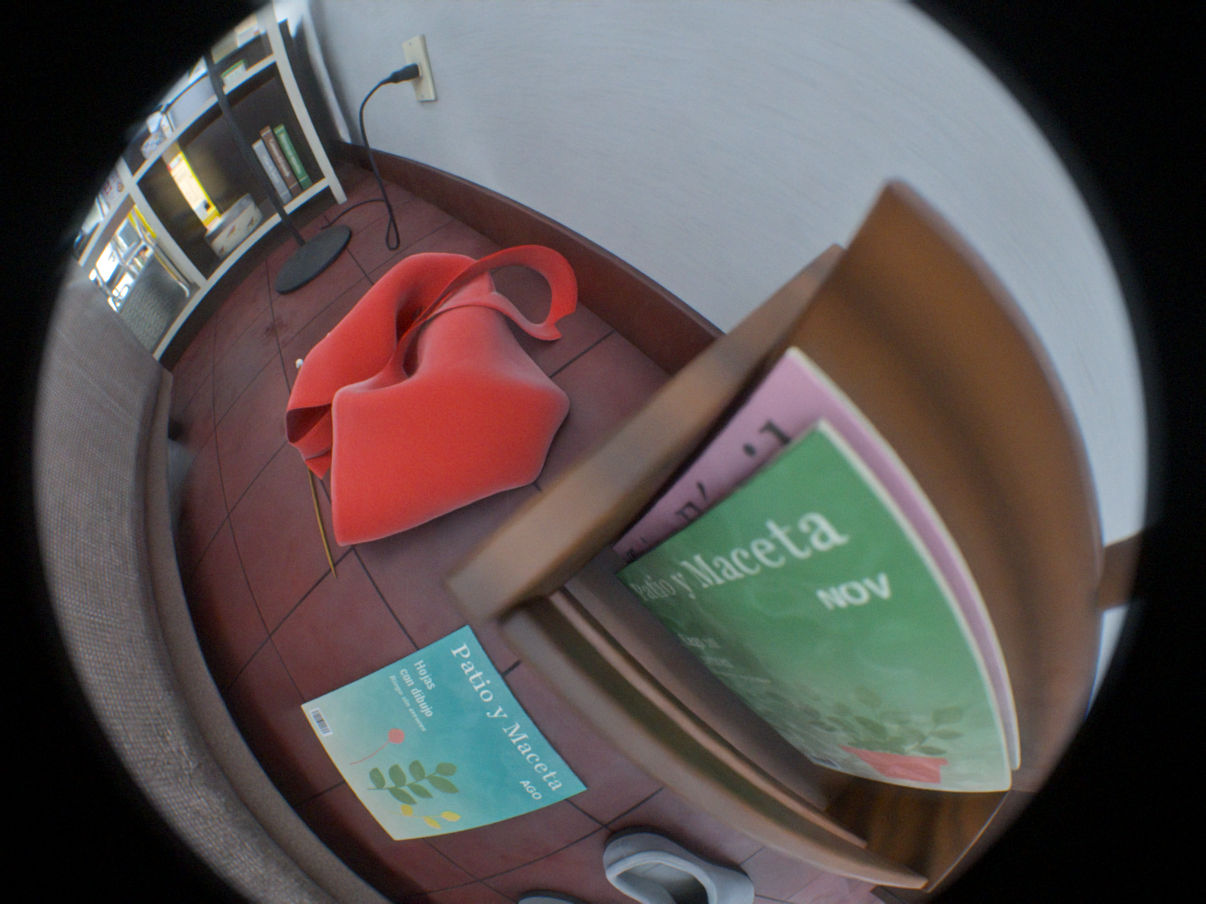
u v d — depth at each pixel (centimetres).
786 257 17.4
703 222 20.4
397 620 28.1
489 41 14.0
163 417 26.1
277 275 46.1
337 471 24.5
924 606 5.3
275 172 36.0
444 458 25.6
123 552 9.8
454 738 23.9
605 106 16.6
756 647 13.8
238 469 33.0
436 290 33.5
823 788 16.4
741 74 9.0
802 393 6.9
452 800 21.0
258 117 28.7
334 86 33.7
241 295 47.6
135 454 16.3
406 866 15.8
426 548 30.6
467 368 25.6
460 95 23.0
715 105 11.9
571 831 20.6
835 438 6.1
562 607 15.9
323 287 44.4
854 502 6.2
